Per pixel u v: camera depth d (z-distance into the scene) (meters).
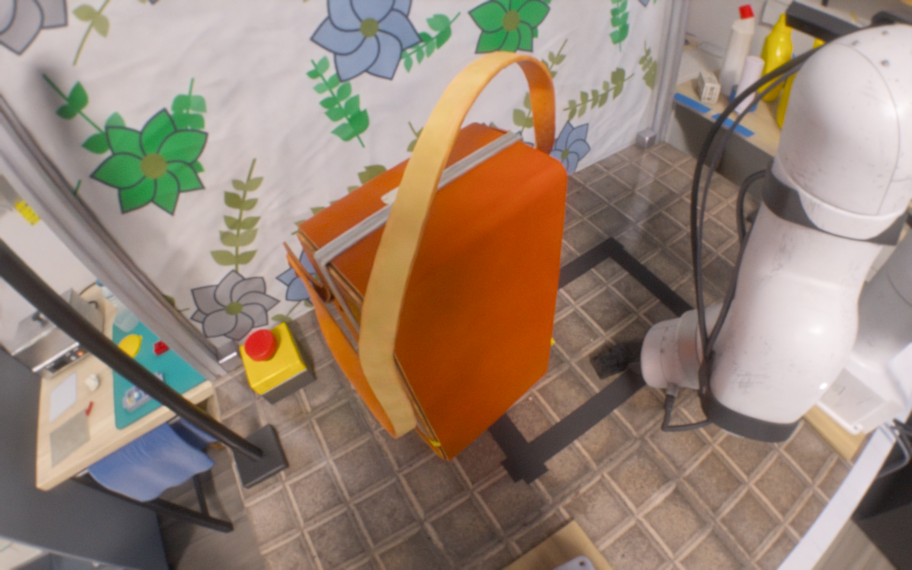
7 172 0.241
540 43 0.497
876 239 0.157
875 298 0.309
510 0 0.434
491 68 0.160
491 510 0.395
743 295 0.232
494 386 0.383
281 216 0.468
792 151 0.169
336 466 0.442
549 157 0.262
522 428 0.447
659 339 0.390
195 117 0.344
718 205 0.624
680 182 0.669
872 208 0.145
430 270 0.222
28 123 0.251
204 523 1.045
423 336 0.252
